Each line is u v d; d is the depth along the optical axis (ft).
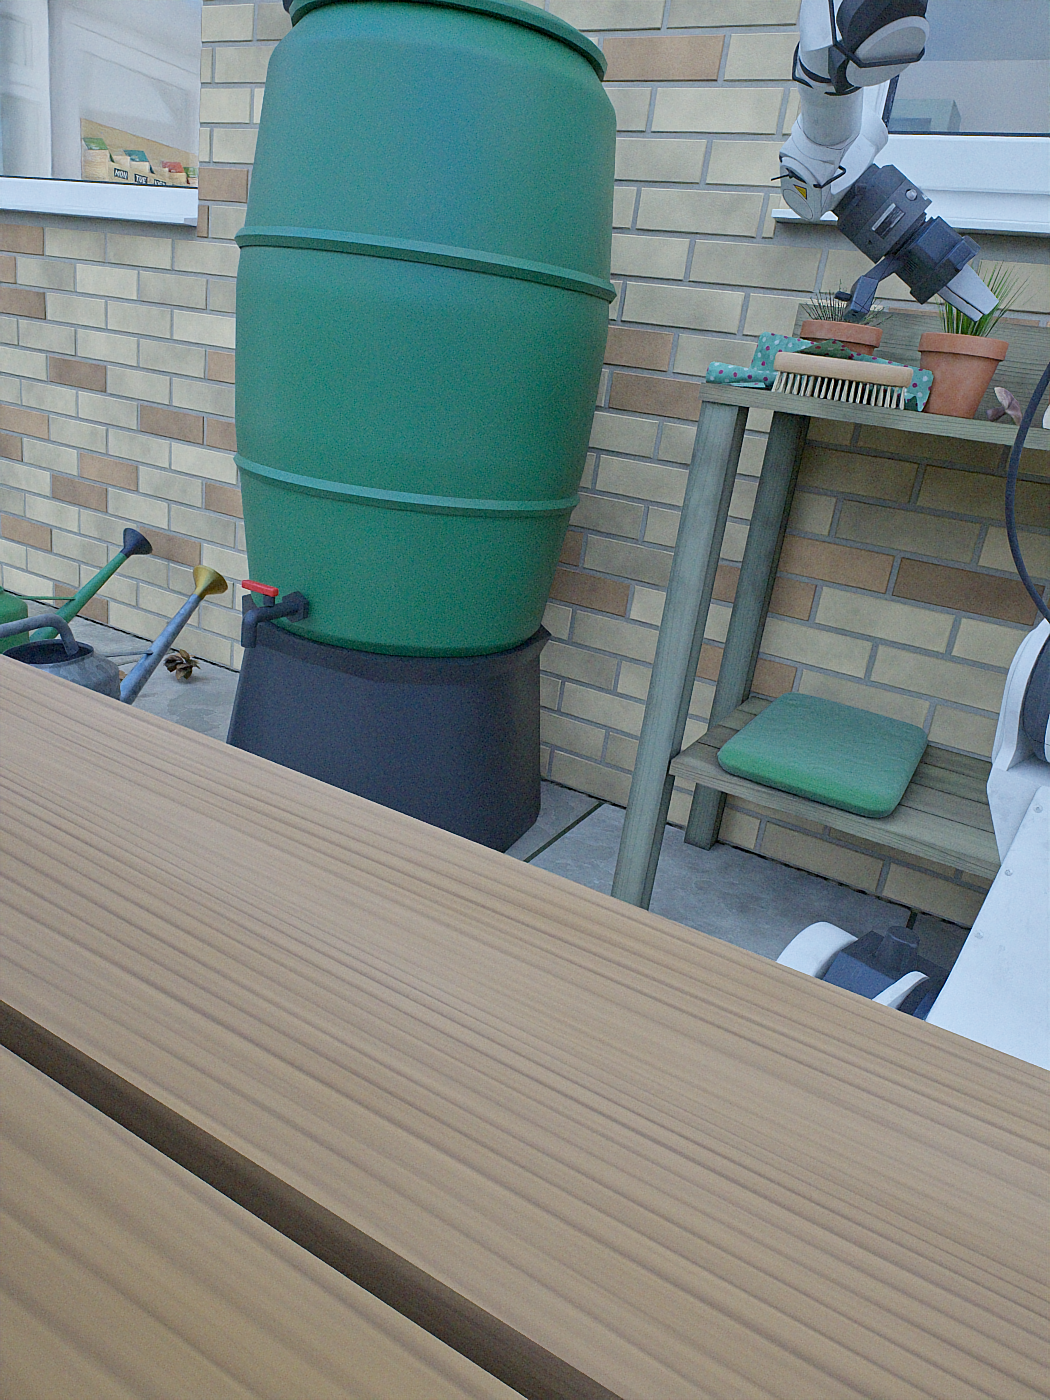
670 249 5.410
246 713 5.210
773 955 4.916
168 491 7.770
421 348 4.182
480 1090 0.396
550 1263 0.324
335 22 4.029
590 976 0.481
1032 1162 0.399
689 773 4.565
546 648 6.376
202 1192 0.333
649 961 0.500
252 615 4.464
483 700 5.089
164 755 0.655
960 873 5.406
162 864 0.526
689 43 5.124
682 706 4.571
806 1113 0.409
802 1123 0.403
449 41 3.913
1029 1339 0.321
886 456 5.112
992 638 5.049
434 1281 0.314
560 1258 0.327
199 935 0.470
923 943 5.220
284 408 4.430
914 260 3.788
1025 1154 0.403
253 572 5.043
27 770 0.609
